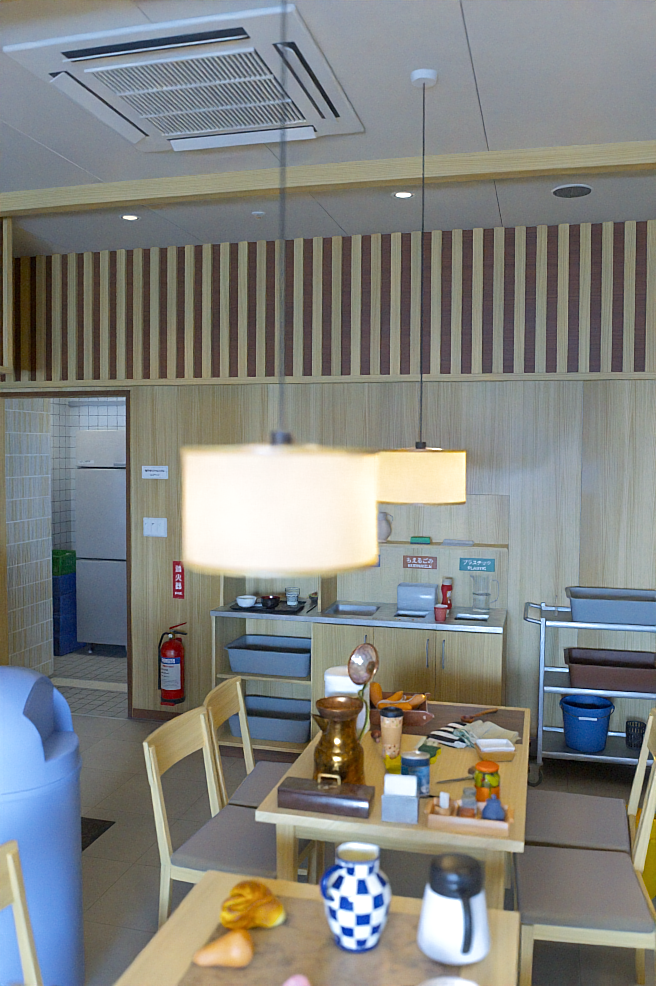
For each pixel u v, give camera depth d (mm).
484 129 3235
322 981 1597
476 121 3141
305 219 4535
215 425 5200
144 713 5414
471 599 4832
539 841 2824
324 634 4515
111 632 6971
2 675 2537
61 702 2737
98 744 4925
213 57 2577
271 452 1161
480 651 4307
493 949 1708
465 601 4841
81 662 6816
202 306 5110
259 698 5097
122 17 2376
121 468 6932
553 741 4543
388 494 2721
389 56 2619
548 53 2579
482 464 4799
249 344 5075
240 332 5056
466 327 4744
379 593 4968
